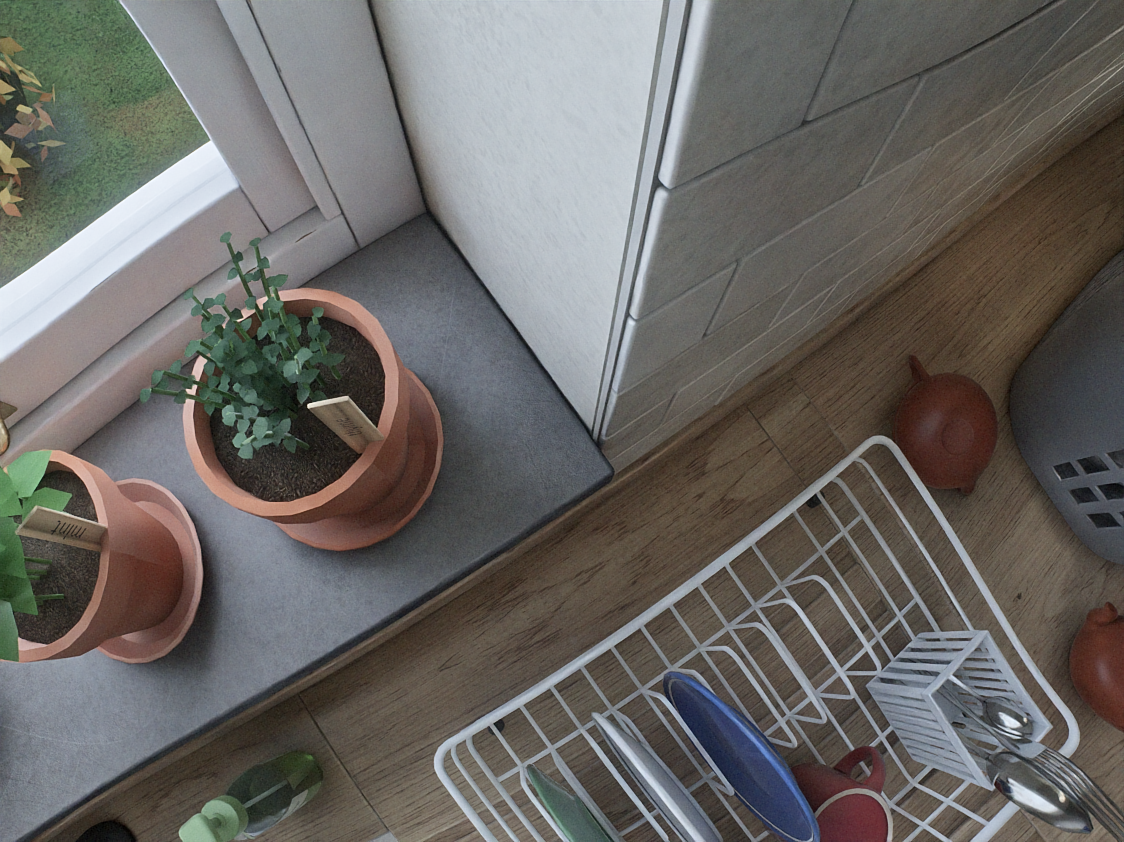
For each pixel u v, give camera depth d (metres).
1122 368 0.385
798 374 0.595
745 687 0.504
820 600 0.526
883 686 0.446
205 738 0.444
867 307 0.586
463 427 0.376
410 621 0.497
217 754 0.480
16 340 0.294
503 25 0.165
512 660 0.515
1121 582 0.516
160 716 0.317
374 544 0.355
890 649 0.508
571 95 0.160
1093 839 0.444
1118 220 0.670
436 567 0.350
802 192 0.208
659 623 0.524
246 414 0.223
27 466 0.228
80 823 0.454
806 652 0.511
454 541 0.355
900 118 0.200
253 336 0.297
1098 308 0.417
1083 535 0.520
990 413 0.488
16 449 0.333
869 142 0.203
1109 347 0.395
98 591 0.242
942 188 0.362
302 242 0.377
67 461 0.262
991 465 0.562
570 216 0.214
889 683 0.462
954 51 0.171
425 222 0.423
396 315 0.400
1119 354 0.386
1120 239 0.660
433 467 0.352
